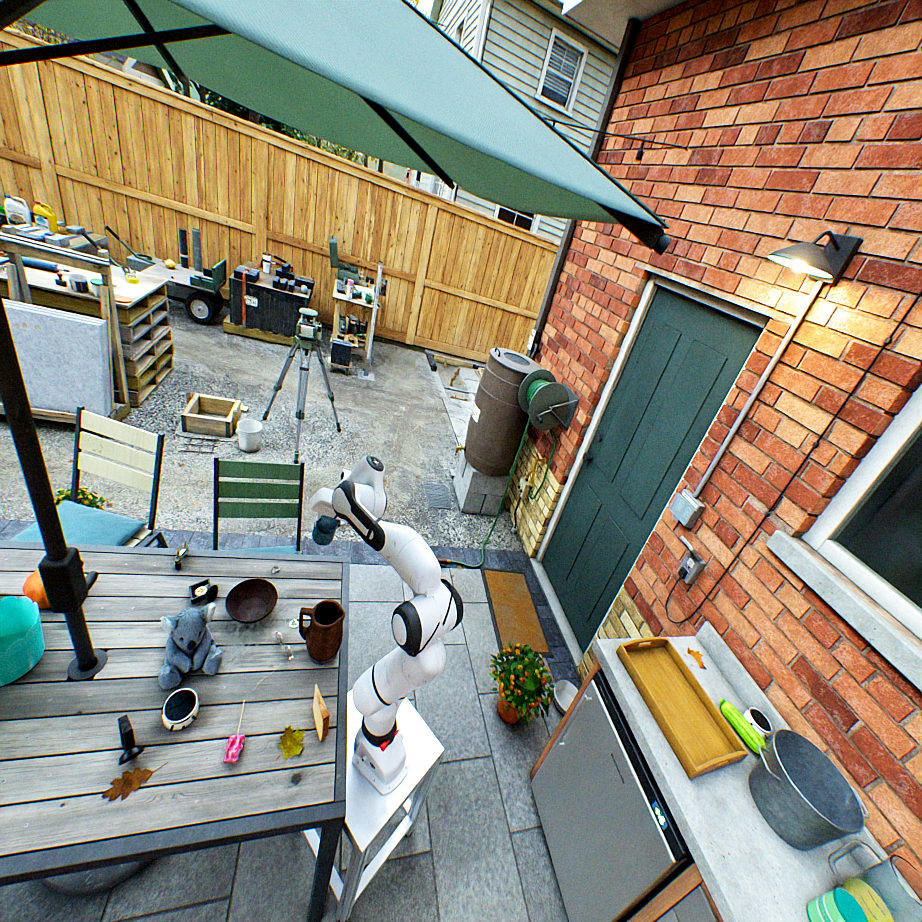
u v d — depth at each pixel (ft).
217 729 3.856
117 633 4.240
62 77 14.572
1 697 3.553
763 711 5.090
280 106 4.225
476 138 0.761
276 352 16.624
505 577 10.362
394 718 4.284
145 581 4.769
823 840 3.864
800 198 5.304
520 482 11.455
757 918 3.475
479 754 6.846
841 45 5.011
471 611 9.202
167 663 4.083
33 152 15.287
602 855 4.924
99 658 4.008
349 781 4.287
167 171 16.487
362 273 19.528
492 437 10.852
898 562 6.826
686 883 3.979
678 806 4.035
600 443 9.190
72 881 4.370
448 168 3.300
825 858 4.063
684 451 7.004
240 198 17.492
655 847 4.220
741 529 5.649
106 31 4.003
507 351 11.053
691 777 4.251
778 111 5.693
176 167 16.498
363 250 19.626
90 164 15.830
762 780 4.237
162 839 3.185
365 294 17.928
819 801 4.279
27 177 15.569
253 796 3.556
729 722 5.022
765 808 4.172
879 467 4.467
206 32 2.563
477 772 6.619
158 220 17.161
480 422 10.914
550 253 21.934
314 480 11.074
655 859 4.207
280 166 17.307
